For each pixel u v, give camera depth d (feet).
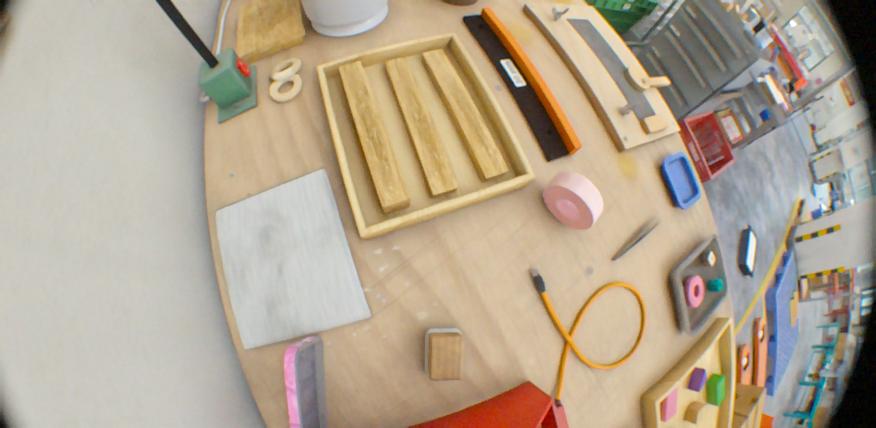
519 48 1.151
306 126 1.111
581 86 1.218
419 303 0.960
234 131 1.104
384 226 0.921
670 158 1.081
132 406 0.348
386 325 0.939
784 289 3.044
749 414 1.456
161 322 0.617
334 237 0.991
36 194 0.219
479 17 1.266
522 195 1.063
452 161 1.072
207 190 1.035
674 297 0.956
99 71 0.436
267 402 0.841
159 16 0.752
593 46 1.229
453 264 0.995
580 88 1.214
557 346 0.926
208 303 0.921
